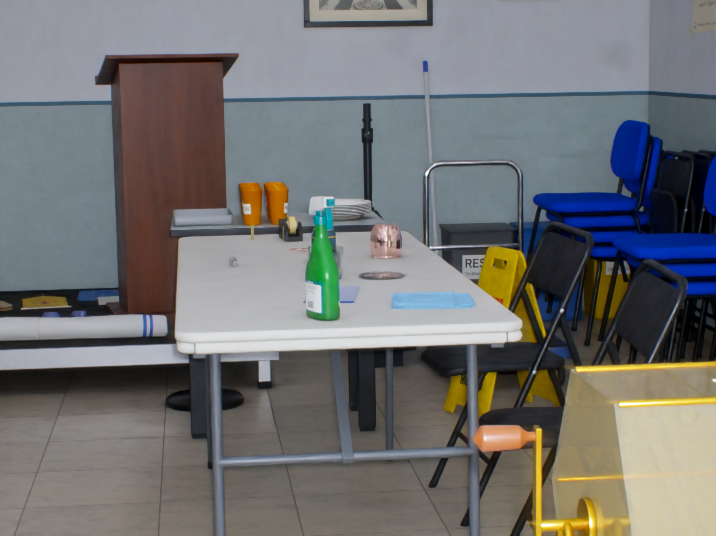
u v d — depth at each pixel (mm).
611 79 7710
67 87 7410
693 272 5753
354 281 3895
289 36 7498
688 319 6439
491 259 5587
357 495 4591
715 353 6452
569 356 6001
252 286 3836
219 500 3398
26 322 6107
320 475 4818
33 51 7369
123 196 6424
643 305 3625
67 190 7477
